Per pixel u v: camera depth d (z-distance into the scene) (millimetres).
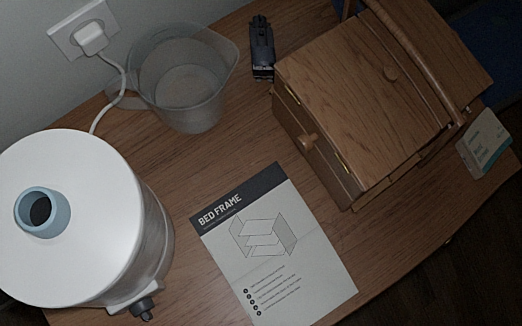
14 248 512
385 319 1392
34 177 509
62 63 674
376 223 604
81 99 789
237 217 671
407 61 451
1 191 523
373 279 601
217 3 686
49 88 718
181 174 704
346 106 483
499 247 1205
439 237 564
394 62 467
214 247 680
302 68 502
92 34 593
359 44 477
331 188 595
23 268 508
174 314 694
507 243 1188
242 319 662
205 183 692
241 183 675
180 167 706
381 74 467
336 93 488
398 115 459
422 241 575
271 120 664
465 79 414
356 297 609
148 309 655
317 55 496
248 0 707
